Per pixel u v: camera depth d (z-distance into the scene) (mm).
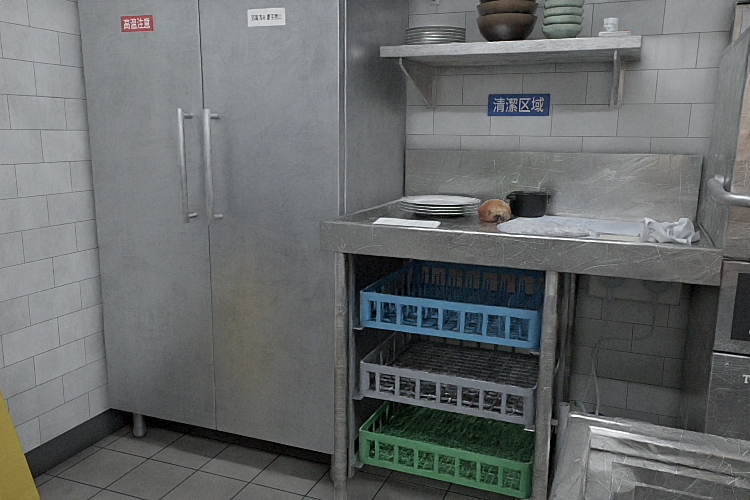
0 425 1713
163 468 2169
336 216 1844
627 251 1435
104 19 2020
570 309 2131
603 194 2076
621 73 2011
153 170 2055
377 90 2024
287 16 1791
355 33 1837
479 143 2216
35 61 1984
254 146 1903
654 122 2005
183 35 1926
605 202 2078
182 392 2174
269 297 1978
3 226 1928
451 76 2211
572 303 2127
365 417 2164
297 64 1805
